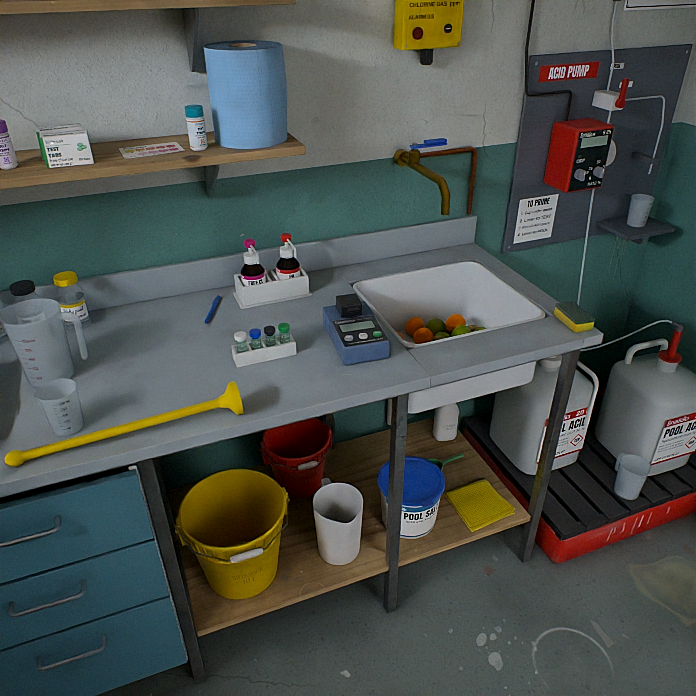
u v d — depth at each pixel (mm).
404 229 1851
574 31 1745
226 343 1480
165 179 1534
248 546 1500
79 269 1569
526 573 1987
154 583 1405
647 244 2306
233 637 1808
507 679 1700
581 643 1786
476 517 1883
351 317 1480
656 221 2119
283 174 1641
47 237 1500
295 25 1464
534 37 1709
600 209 2109
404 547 1803
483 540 2098
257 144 1377
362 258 1848
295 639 1802
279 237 1731
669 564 2012
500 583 1956
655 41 1863
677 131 2078
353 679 1702
